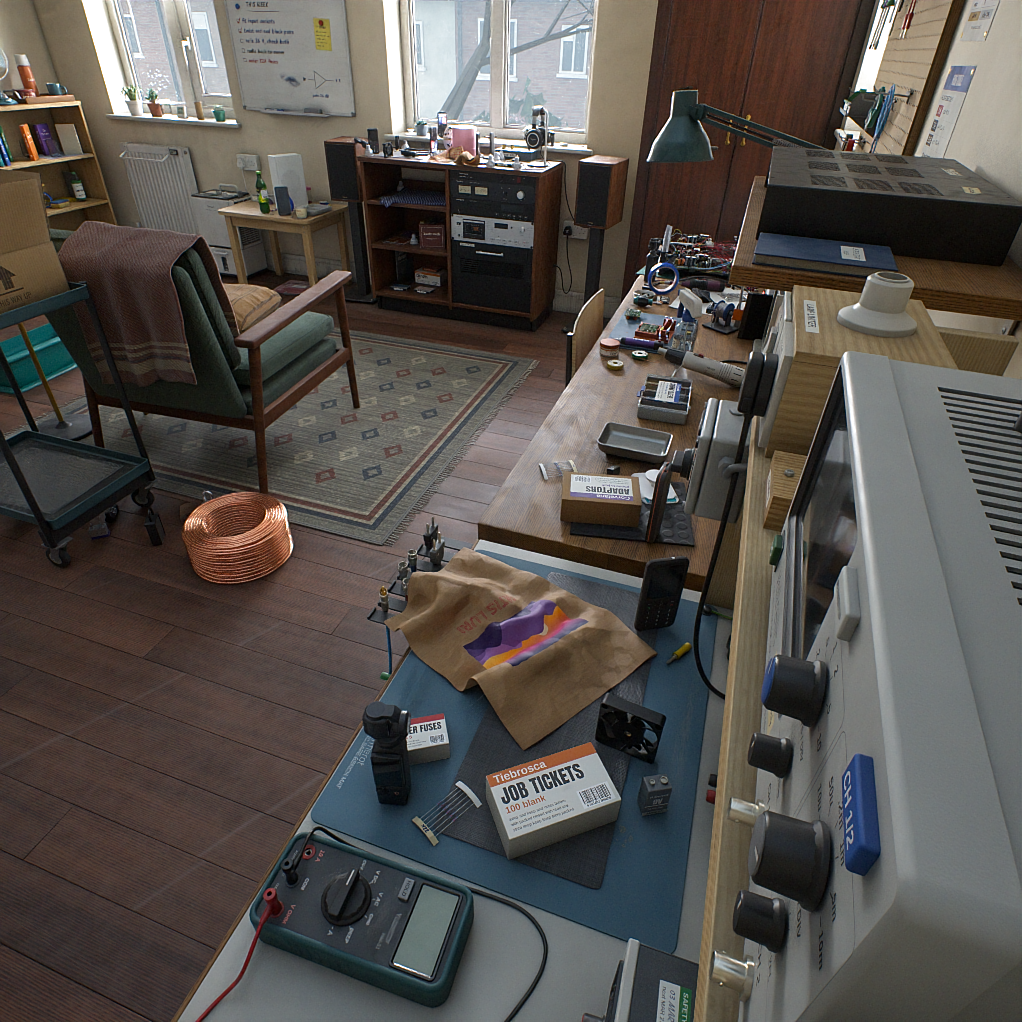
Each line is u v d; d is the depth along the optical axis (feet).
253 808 4.714
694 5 9.639
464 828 2.163
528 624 2.858
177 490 7.908
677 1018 1.306
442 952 1.767
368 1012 1.756
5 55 12.778
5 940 3.980
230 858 4.423
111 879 4.287
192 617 6.227
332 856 1.972
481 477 8.358
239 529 7.212
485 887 2.021
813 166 2.981
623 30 10.647
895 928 0.424
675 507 3.701
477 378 10.751
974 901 0.406
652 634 2.900
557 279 13.294
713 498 2.304
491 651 2.778
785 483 1.603
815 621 0.933
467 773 2.326
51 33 13.941
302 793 4.817
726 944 0.862
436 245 12.369
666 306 6.591
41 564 6.777
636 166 11.685
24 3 13.542
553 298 13.351
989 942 0.399
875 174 2.841
